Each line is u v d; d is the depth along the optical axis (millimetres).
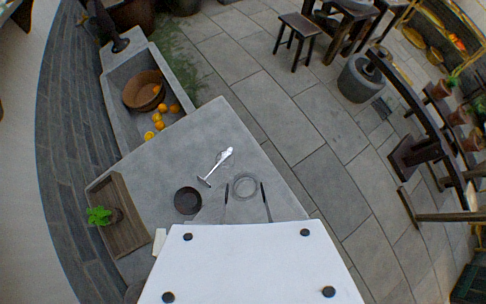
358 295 56
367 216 1146
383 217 1135
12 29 226
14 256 142
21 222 196
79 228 368
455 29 1039
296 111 1359
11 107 247
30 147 300
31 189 261
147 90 1220
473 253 908
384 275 1013
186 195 444
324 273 72
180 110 1181
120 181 440
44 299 152
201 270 79
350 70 1154
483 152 1219
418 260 1009
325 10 1282
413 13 1491
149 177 464
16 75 272
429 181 1181
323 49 1539
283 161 1264
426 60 1580
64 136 477
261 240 98
